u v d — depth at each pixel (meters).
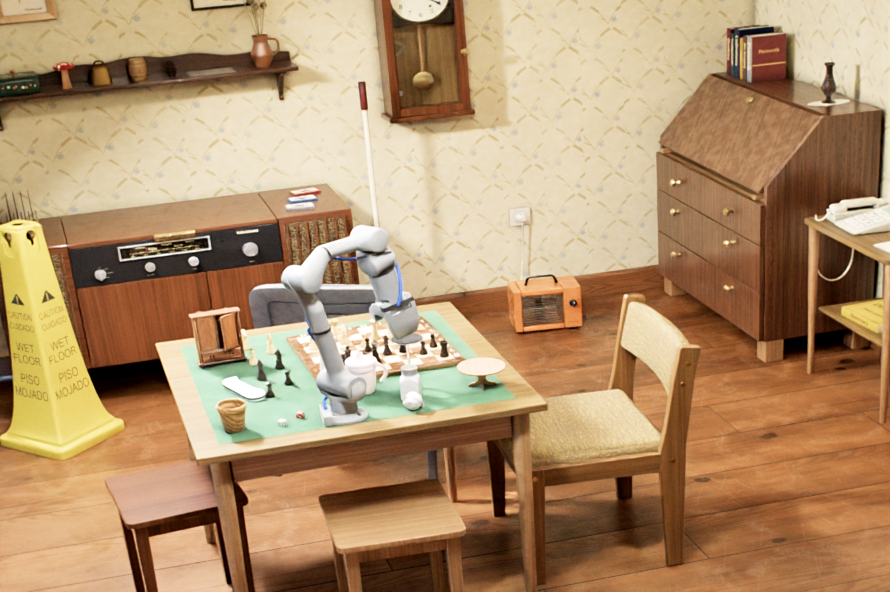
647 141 6.229
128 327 5.506
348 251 3.597
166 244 5.417
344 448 3.718
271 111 5.783
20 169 5.634
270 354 4.191
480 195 6.140
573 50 5.989
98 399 5.346
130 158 5.720
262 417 3.784
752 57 5.812
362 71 5.809
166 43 5.581
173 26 5.562
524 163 6.132
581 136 6.147
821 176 5.363
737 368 5.596
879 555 4.260
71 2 5.438
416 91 5.884
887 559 4.236
